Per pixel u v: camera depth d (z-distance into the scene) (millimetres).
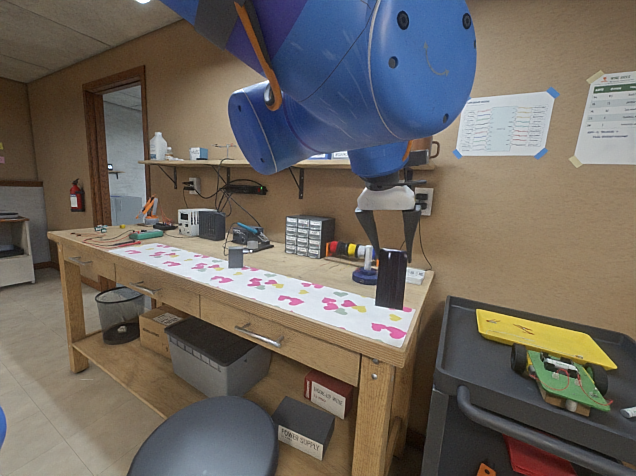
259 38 143
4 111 3066
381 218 1237
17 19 1860
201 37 1679
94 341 1612
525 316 914
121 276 1184
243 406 726
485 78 985
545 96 908
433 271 1135
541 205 946
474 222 1054
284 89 187
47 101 2956
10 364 1684
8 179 3156
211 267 1027
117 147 3962
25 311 2333
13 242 3083
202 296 912
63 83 2711
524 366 631
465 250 1080
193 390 1276
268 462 584
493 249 1032
